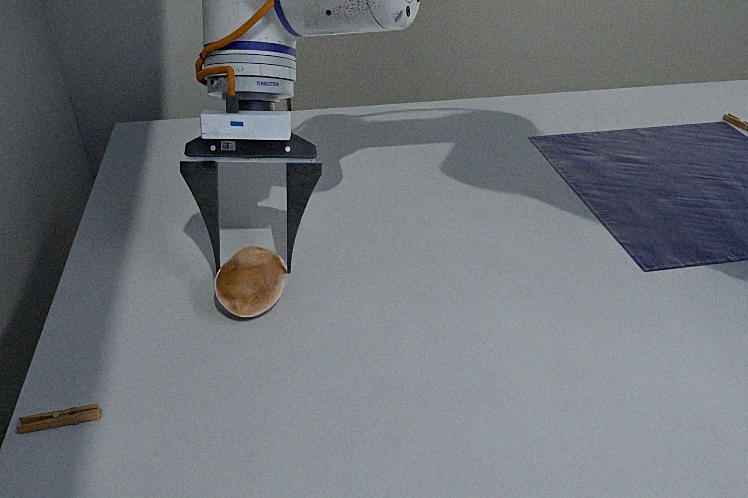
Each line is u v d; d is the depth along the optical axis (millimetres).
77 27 1237
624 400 611
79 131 1360
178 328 690
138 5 1235
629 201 911
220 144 674
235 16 622
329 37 1317
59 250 1145
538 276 768
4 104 969
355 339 677
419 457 557
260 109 665
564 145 1057
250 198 914
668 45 1486
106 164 996
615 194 927
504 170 986
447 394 616
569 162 1008
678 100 1220
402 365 647
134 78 1318
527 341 676
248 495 526
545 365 648
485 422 588
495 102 1206
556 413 597
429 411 598
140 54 1292
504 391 619
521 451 562
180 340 675
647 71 1517
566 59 1456
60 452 559
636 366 647
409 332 687
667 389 622
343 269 778
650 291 746
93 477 539
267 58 636
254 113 626
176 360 651
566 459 556
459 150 1041
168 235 836
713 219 873
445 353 661
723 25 1483
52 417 577
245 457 556
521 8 1361
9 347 889
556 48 1434
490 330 690
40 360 650
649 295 740
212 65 642
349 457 556
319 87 1378
